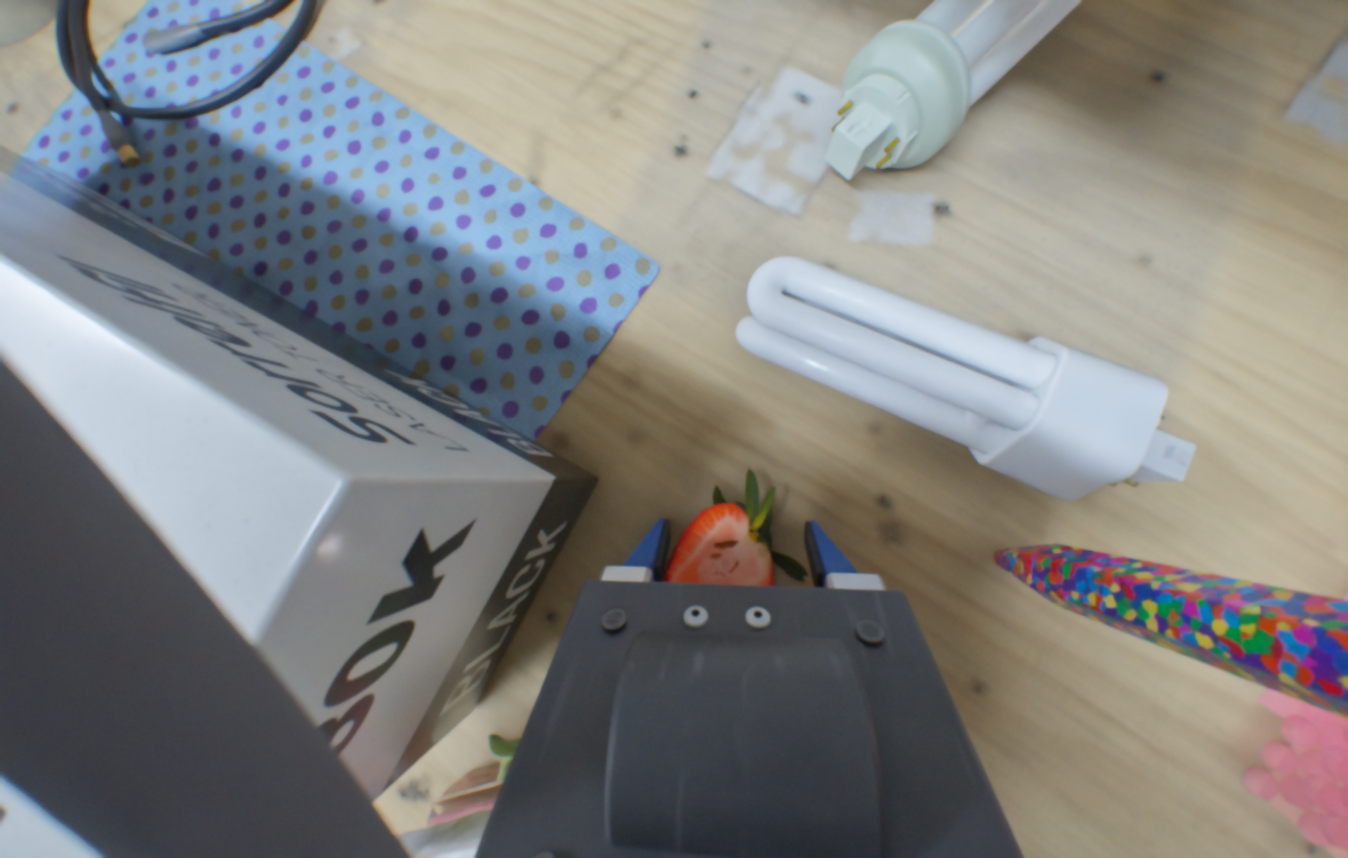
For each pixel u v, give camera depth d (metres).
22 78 0.259
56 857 0.060
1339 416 0.160
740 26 0.211
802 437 0.180
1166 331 0.171
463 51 0.227
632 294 0.196
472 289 0.206
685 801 0.068
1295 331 0.166
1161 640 0.100
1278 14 0.183
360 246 0.216
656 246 0.199
